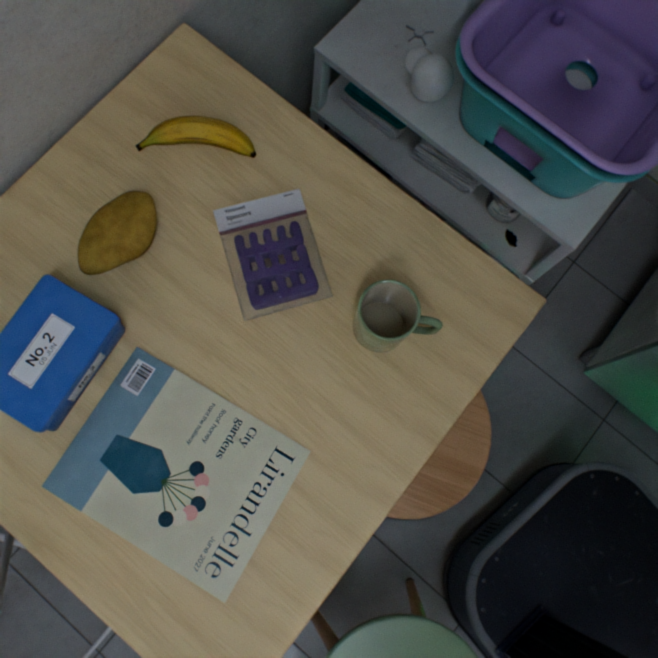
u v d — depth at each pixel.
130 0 0.872
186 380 0.846
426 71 1.204
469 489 1.116
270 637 0.778
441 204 1.445
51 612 1.447
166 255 0.891
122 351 0.855
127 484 0.810
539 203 1.225
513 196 1.226
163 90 0.955
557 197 1.213
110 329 0.799
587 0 1.259
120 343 0.858
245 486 0.816
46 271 0.878
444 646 1.052
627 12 1.224
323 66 1.330
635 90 1.263
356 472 0.830
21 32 0.757
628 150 1.154
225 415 0.837
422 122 1.257
